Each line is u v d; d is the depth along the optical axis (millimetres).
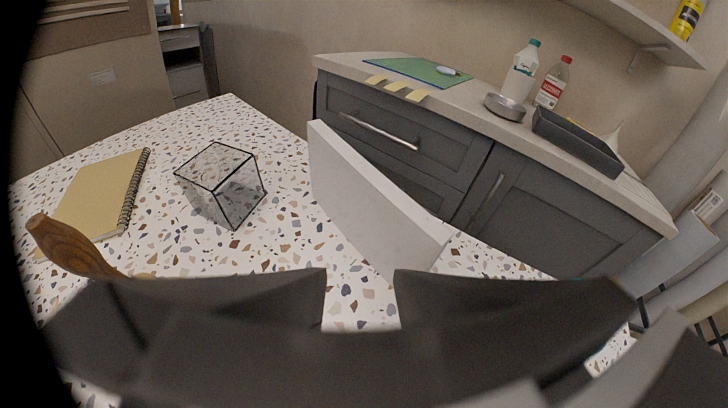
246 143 335
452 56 706
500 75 675
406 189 529
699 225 276
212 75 1167
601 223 351
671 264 326
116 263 103
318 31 851
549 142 358
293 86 1096
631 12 298
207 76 1116
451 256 286
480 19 603
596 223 356
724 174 330
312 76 1002
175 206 192
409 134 446
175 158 245
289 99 1165
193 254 165
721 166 411
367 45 804
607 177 327
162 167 221
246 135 352
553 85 535
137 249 129
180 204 198
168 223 172
